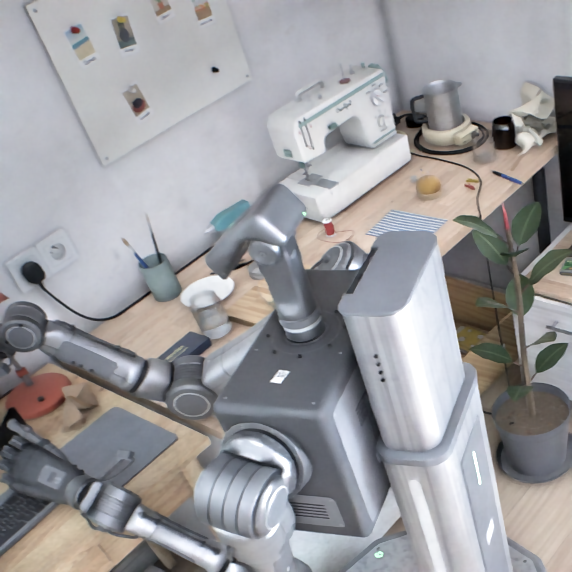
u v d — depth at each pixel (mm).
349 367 1220
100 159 1892
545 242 2584
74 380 1883
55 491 1475
